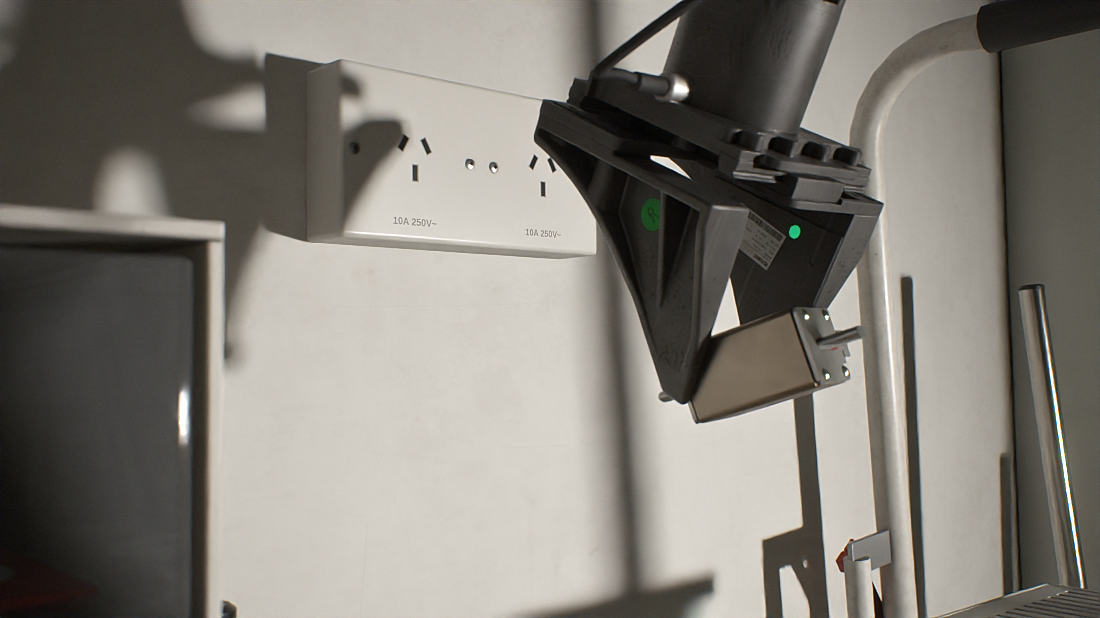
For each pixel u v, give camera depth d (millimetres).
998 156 1043
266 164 516
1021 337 1029
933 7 970
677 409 708
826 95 846
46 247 245
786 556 780
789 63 384
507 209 572
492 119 569
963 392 972
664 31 718
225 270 499
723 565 731
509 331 613
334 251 539
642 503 681
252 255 509
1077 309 991
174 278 244
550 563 625
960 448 962
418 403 568
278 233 518
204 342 231
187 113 491
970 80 1011
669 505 698
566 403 641
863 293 769
